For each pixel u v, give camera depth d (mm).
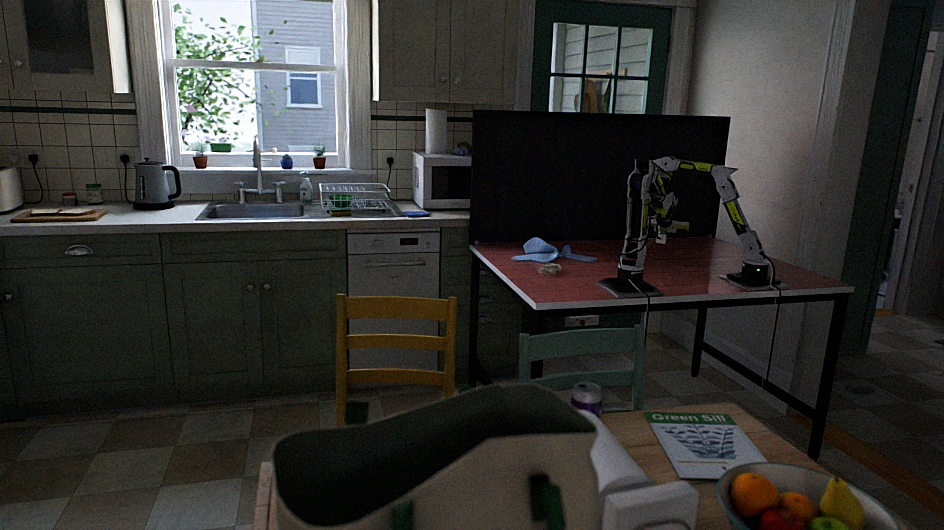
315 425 2888
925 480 2604
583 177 3119
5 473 2458
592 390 1341
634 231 2354
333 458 875
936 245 4669
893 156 3616
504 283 2565
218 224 2776
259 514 1153
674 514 983
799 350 3039
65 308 2740
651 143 3165
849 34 2683
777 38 3120
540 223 3124
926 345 4127
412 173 3473
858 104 2772
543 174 3065
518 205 3072
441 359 3241
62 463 2535
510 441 757
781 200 3131
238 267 2873
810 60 2922
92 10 2716
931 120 4462
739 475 1133
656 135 3166
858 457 2752
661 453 1339
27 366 2752
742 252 3043
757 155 3287
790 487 1139
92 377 2840
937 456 2790
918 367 3764
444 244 3092
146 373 2895
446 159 3167
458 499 735
